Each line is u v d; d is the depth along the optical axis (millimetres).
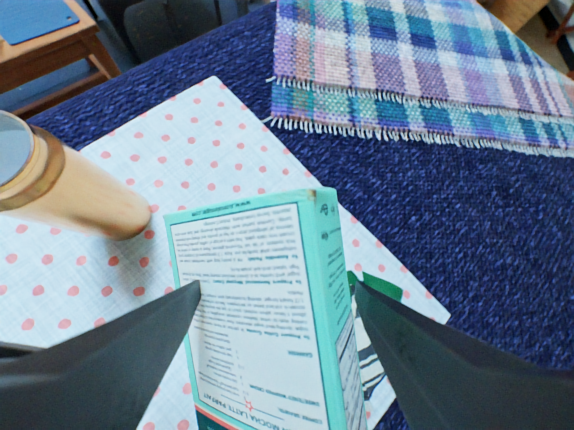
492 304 337
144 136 316
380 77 405
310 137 362
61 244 265
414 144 394
